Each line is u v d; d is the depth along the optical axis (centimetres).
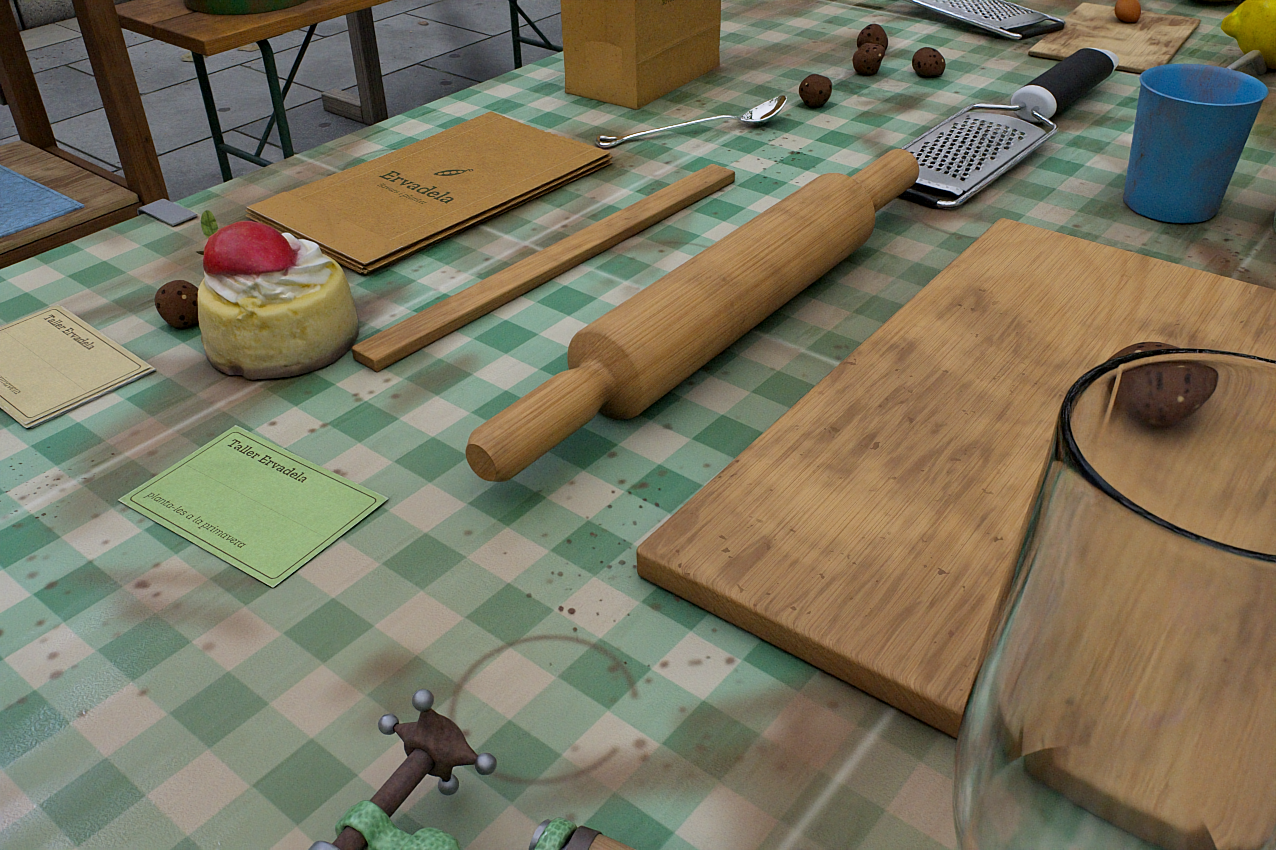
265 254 55.4
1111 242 68.0
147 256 68.5
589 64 87.9
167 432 53.8
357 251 66.7
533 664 41.7
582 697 40.4
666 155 79.6
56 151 208.8
